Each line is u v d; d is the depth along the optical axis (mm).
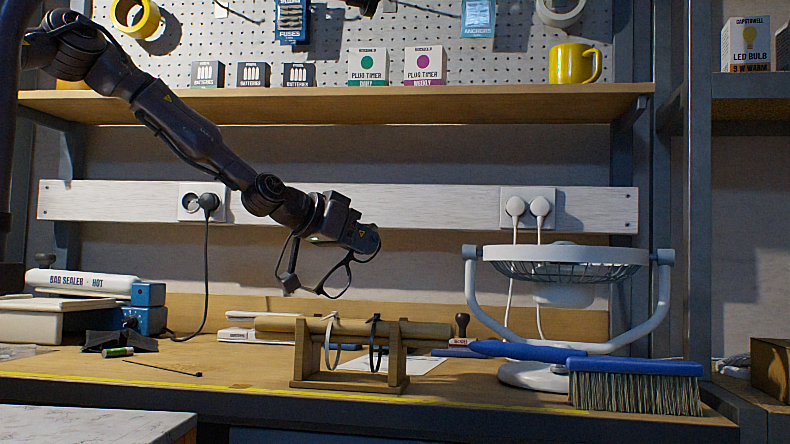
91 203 1432
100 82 798
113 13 1467
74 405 876
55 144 1587
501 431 749
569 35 1403
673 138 1351
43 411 744
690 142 1045
